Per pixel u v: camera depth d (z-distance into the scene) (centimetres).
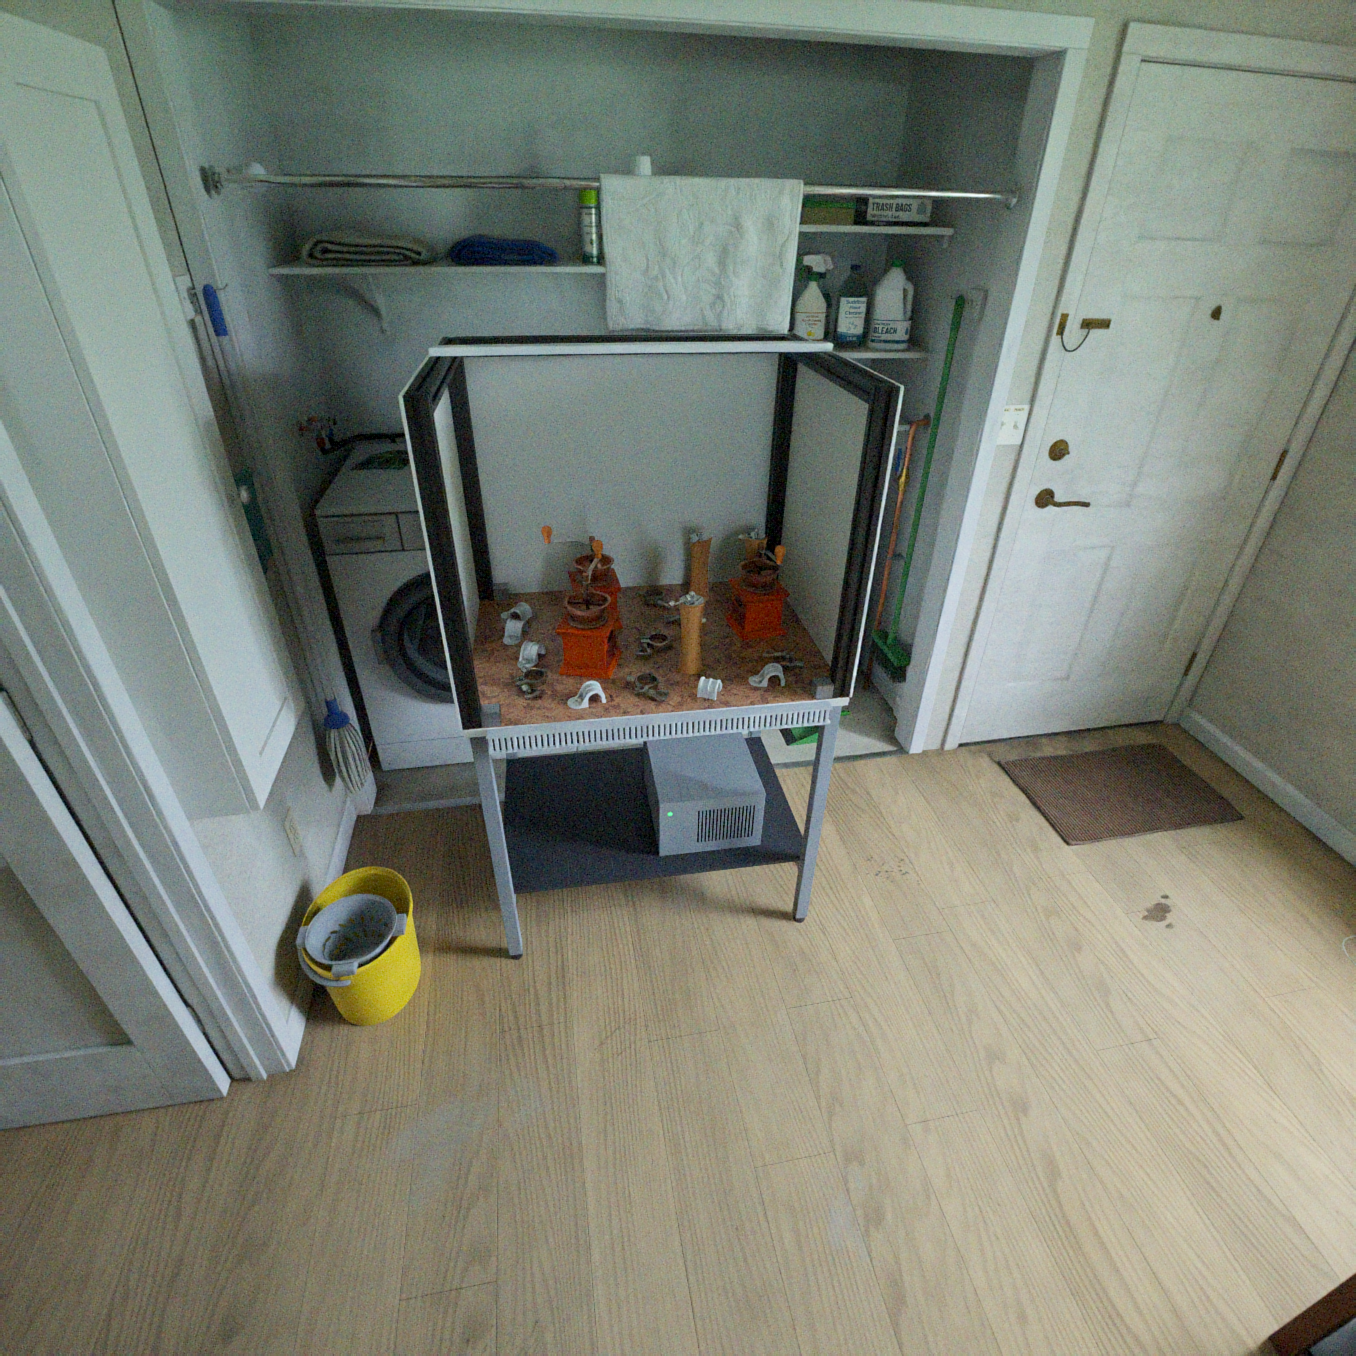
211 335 164.3
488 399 180.3
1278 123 182.6
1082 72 167.8
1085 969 199.4
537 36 219.9
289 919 182.3
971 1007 189.5
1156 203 188.8
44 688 109.7
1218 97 177.0
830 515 170.5
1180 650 277.4
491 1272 140.1
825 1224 148.0
